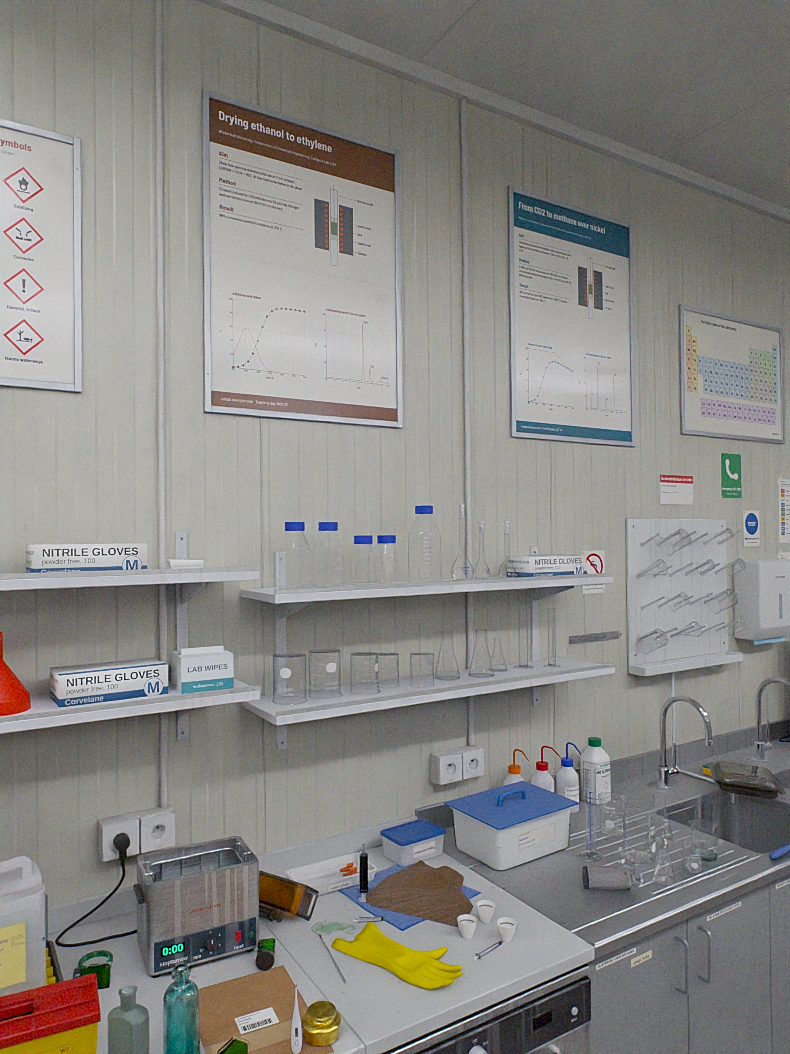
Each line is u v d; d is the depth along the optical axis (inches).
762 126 106.58
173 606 75.53
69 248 70.67
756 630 121.33
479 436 96.90
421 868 80.88
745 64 92.43
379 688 83.09
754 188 125.73
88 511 71.38
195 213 77.40
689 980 71.71
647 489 114.17
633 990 69.59
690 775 110.96
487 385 97.76
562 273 105.04
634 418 112.15
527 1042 61.52
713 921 76.08
